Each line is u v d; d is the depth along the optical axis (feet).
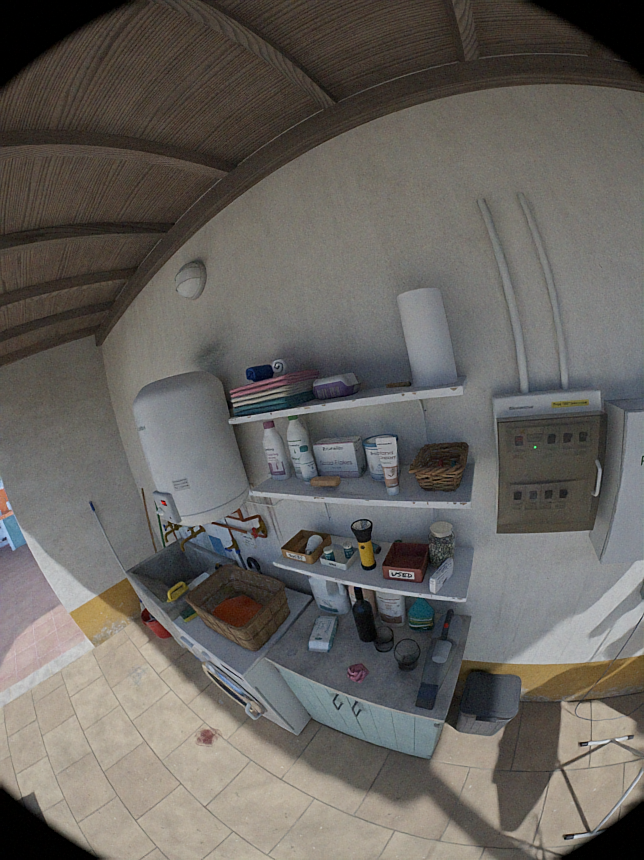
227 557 5.578
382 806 1.671
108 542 6.478
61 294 3.615
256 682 2.865
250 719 3.712
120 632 6.082
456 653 2.479
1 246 1.266
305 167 2.319
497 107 1.092
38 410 5.049
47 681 3.232
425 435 2.655
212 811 1.471
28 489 4.647
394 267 2.329
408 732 2.166
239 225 3.014
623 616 1.755
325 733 3.340
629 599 1.708
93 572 5.978
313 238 2.613
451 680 2.141
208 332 3.855
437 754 2.446
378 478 2.613
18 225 1.326
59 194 1.430
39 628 5.257
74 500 5.887
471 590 2.877
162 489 3.112
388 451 2.233
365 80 1.393
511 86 0.849
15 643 4.023
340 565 2.944
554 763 1.304
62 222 1.917
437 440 2.645
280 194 2.592
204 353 4.029
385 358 2.673
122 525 7.168
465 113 1.291
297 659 2.909
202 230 3.361
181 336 4.245
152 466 3.071
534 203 1.444
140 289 4.586
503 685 2.603
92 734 2.323
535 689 2.640
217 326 3.721
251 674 2.831
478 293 2.034
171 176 2.364
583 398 1.649
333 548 3.352
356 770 2.467
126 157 1.451
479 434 2.410
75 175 1.341
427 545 2.760
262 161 2.332
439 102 1.334
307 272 2.786
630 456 1.311
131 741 2.566
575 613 2.161
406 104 1.455
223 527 5.189
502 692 2.494
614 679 1.775
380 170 1.990
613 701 1.657
